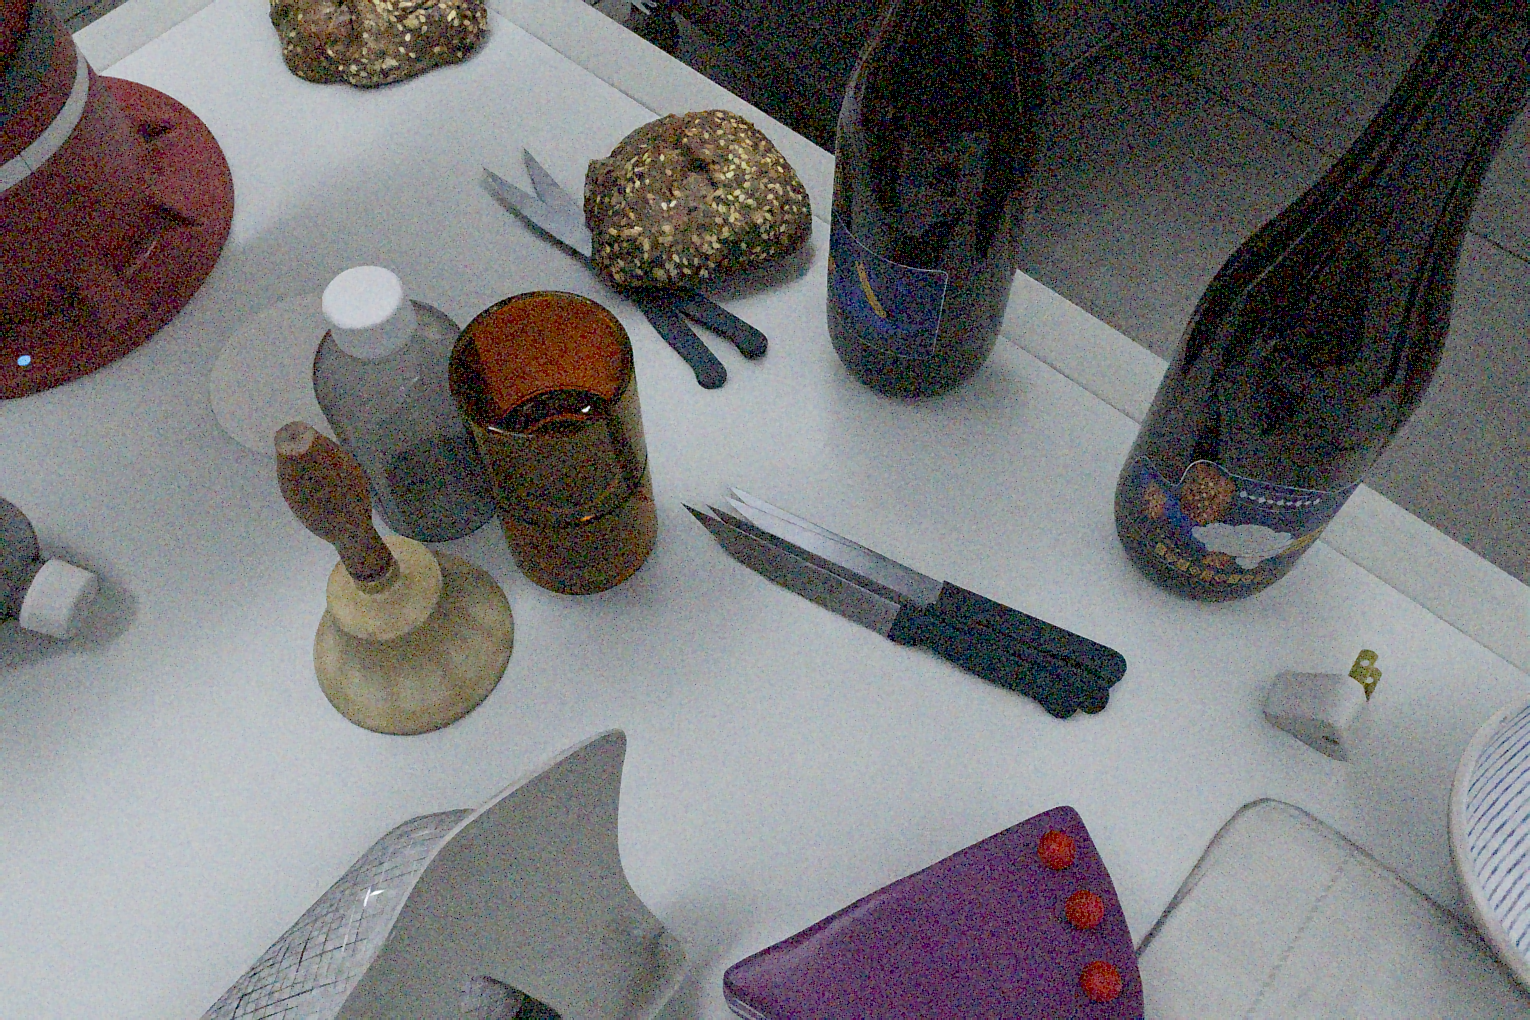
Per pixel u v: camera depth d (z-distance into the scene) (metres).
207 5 0.729
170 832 0.492
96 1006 0.460
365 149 0.672
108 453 0.578
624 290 0.620
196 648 0.530
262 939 0.472
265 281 0.627
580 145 0.673
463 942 0.410
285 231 0.643
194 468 0.574
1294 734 0.508
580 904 0.442
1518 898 0.470
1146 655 0.529
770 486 0.569
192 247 0.624
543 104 0.688
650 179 0.609
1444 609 0.539
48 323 0.600
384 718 0.507
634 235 0.598
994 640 0.522
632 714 0.516
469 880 0.406
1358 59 1.933
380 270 0.458
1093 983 0.407
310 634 0.533
